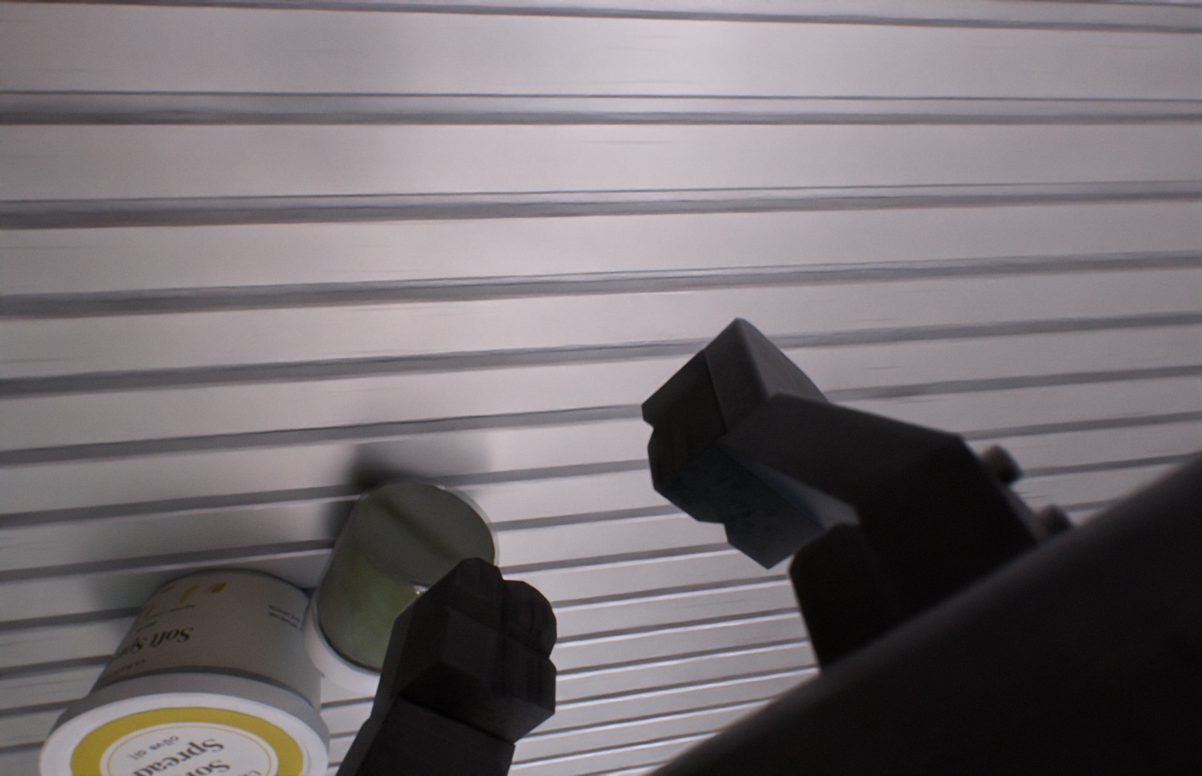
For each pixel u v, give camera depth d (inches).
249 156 9.95
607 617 17.62
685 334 13.07
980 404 15.61
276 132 9.83
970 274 13.57
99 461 12.38
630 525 15.82
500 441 13.74
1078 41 11.19
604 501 15.22
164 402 11.93
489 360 12.92
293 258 10.91
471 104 10.52
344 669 12.71
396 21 9.32
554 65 9.98
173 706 11.70
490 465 14.05
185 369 12.16
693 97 10.63
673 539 16.36
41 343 10.96
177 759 12.54
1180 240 13.93
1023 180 12.48
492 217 11.12
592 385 13.36
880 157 11.72
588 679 19.05
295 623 14.18
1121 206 13.20
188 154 9.79
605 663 18.76
